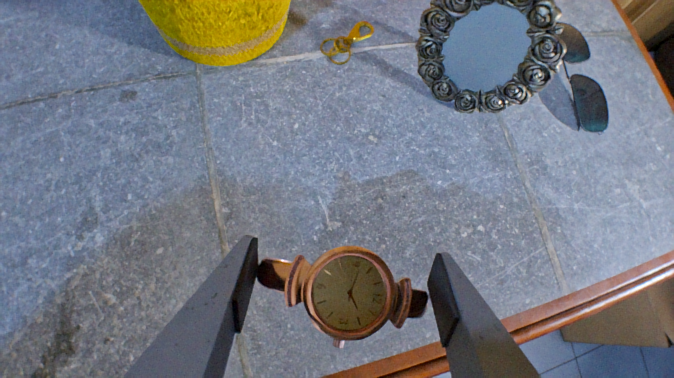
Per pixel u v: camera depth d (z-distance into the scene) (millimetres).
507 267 274
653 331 830
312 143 281
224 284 115
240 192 260
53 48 271
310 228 260
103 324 218
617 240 298
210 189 257
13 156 240
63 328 213
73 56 272
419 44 279
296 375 228
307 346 235
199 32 236
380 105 301
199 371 87
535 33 235
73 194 240
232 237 249
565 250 287
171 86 277
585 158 319
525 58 252
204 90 280
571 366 1157
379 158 285
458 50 276
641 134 342
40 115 253
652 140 343
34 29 274
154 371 85
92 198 241
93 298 222
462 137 304
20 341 205
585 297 277
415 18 337
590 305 278
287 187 267
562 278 278
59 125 253
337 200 270
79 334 213
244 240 136
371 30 320
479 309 118
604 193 311
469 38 265
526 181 301
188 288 234
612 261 291
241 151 270
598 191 310
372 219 269
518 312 264
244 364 225
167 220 246
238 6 220
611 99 349
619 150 330
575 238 292
